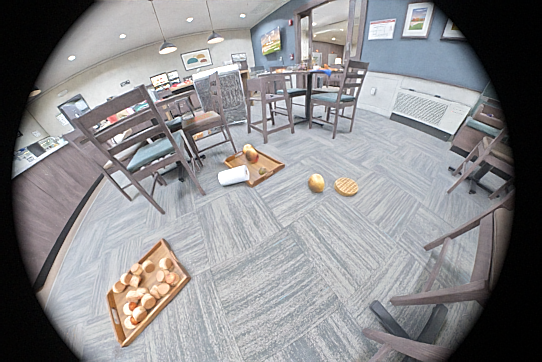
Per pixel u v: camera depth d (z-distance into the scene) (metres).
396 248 0.577
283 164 1.179
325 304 0.483
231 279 0.616
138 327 0.410
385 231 0.659
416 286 0.424
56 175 0.930
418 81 1.299
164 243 0.740
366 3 1.179
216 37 2.083
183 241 0.799
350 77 1.027
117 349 0.343
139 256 0.732
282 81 1.259
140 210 1.057
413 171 0.959
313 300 0.504
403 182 0.891
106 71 2.593
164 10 1.651
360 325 0.392
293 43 2.864
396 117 1.799
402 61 1.337
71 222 1.013
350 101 1.299
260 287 0.577
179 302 0.539
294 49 2.962
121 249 0.774
